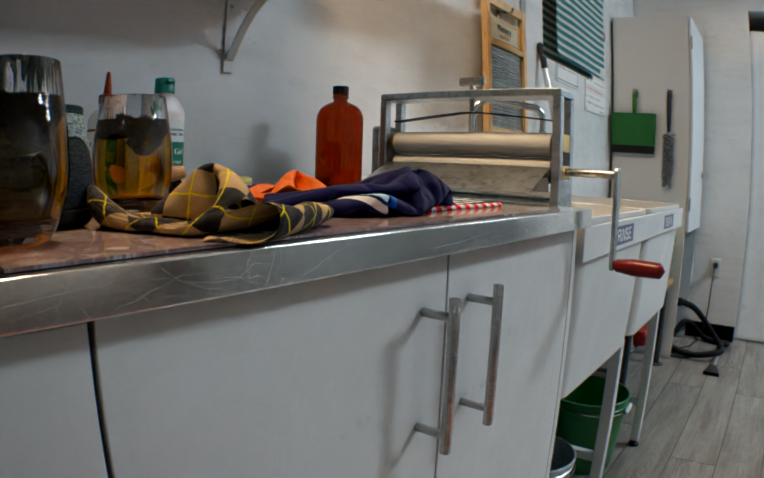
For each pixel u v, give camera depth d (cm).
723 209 311.2
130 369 33.8
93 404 31.7
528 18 205.7
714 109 307.5
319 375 47.8
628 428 205.9
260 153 115.3
